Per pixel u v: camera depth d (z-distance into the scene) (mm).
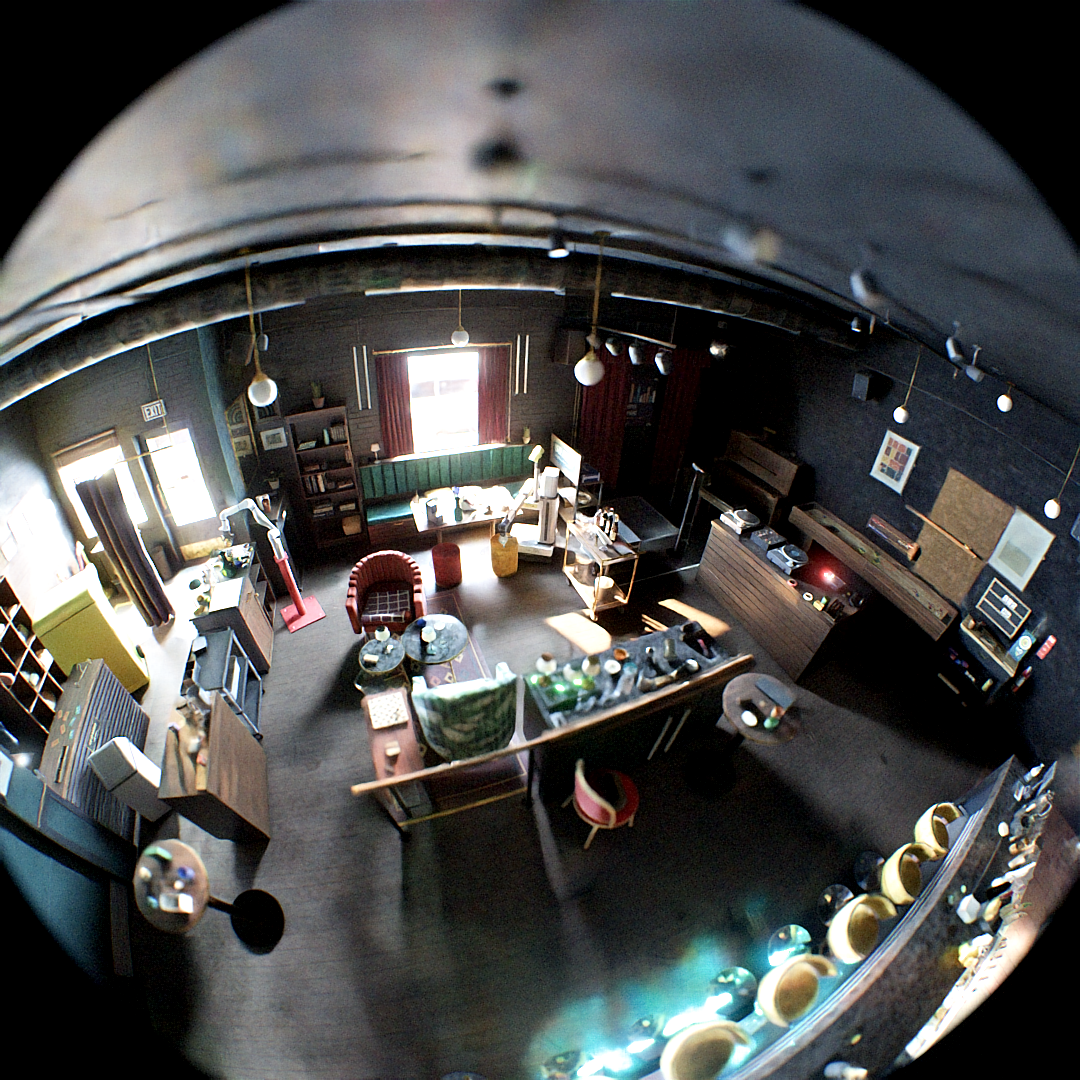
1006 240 315
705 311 5704
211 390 2925
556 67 322
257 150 451
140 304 1469
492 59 298
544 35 238
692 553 5699
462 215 1572
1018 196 172
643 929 2076
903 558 4316
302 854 2276
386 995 1567
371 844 2456
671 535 6035
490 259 2291
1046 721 2298
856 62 136
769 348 5577
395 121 486
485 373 5040
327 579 4792
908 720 3352
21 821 793
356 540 5475
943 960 828
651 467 7221
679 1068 885
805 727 3417
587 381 2439
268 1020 1168
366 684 2920
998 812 1445
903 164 309
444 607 4555
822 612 3450
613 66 307
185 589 4368
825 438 5132
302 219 1193
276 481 4336
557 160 781
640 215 1373
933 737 3123
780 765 3107
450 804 2803
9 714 1681
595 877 2405
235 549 3673
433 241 2496
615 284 2705
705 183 800
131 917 1330
